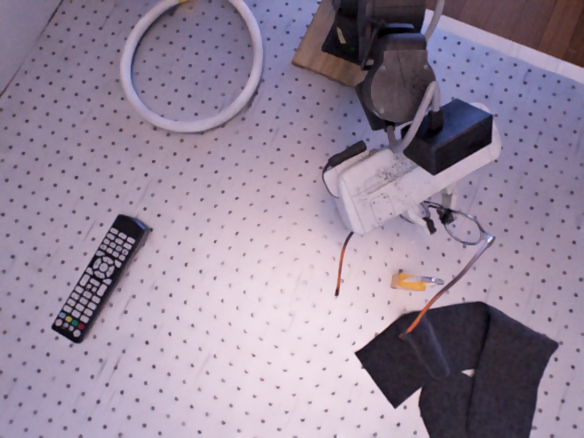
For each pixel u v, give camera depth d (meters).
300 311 0.590
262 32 0.684
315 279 0.599
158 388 0.570
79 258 0.609
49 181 0.634
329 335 0.583
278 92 0.661
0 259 0.610
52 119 0.655
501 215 0.616
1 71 0.648
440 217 0.475
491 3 1.652
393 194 0.428
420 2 0.371
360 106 0.655
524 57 0.673
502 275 0.597
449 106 0.366
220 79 0.667
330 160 0.419
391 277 0.598
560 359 0.573
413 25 0.383
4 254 0.611
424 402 0.557
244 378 0.572
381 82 0.344
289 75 0.667
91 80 0.669
